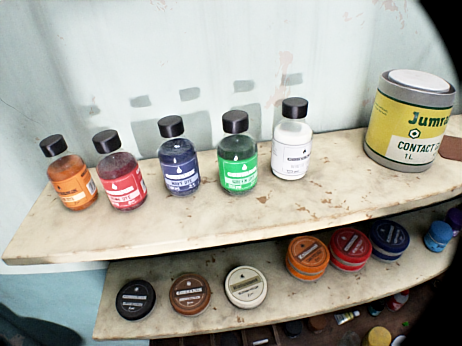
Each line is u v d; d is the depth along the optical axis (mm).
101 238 299
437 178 297
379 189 302
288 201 310
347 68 379
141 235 295
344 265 496
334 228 622
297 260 496
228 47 351
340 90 401
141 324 479
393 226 519
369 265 511
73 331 926
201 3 315
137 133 421
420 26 337
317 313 457
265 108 412
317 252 503
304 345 829
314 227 287
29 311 811
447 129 393
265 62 367
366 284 477
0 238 560
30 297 743
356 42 355
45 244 299
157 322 480
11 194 480
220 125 424
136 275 581
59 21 311
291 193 321
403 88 271
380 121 320
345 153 378
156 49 346
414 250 514
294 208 298
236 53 357
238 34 342
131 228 307
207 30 336
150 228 303
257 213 300
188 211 319
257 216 296
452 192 280
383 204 280
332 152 385
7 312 828
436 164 321
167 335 459
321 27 341
